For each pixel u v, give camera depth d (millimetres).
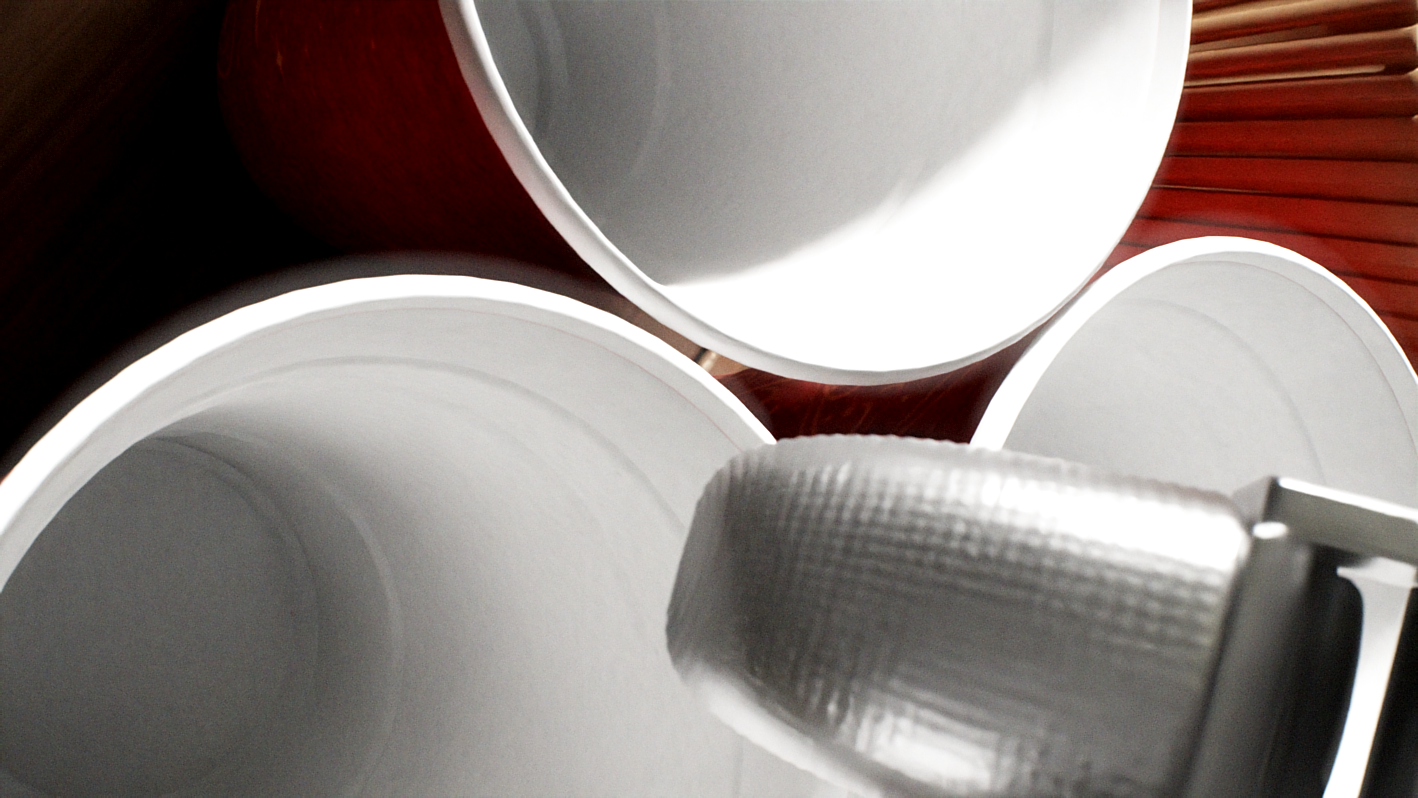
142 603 215
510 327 127
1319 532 89
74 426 107
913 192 174
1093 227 156
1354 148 189
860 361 141
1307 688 100
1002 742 90
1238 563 89
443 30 129
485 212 155
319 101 173
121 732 213
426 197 164
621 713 163
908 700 92
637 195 215
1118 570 90
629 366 131
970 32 177
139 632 215
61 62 209
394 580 200
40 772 208
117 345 214
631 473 145
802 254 174
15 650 206
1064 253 155
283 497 212
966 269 159
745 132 204
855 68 190
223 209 221
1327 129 191
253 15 194
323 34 165
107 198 213
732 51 209
